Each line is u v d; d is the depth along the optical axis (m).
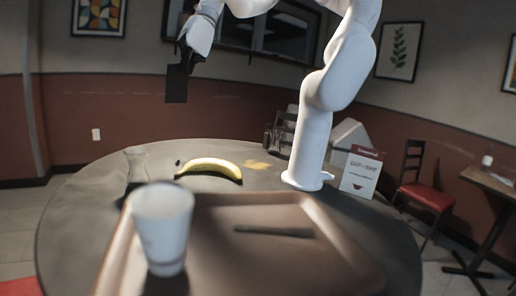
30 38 1.158
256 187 0.560
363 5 0.428
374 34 2.158
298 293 0.265
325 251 0.352
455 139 1.564
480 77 1.305
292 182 0.593
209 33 0.593
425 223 1.834
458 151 1.547
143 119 2.077
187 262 0.293
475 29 1.255
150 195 0.276
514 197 0.748
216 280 0.272
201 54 0.602
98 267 0.249
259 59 2.462
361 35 0.396
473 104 1.392
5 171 1.312
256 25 2.360
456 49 1.439
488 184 0.899
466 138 1.476
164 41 1.866
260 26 2.333
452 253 1.379
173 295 0.237
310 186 0.582
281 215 0.447
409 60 1.852
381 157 0.552
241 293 0.257
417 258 0.343
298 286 0.277
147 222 0.215
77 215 0.336
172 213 0.294
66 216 0.325
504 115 1.177
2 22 0.962
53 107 1.583
